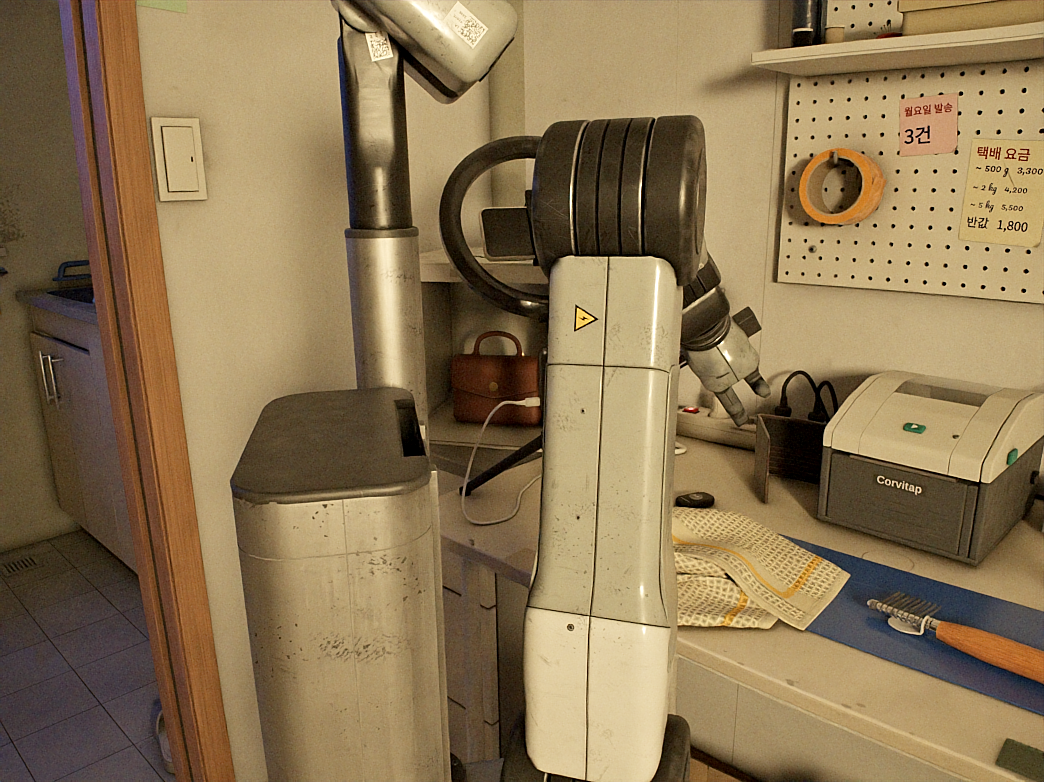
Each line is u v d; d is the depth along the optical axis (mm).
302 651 366
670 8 1275
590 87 1416
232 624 1370
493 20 469
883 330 1143
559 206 446
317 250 1367
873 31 1049
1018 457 889
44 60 2448
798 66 1023
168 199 1164
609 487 460
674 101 1305
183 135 1160
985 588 800
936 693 637
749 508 1017
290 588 358
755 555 830
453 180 1004
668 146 430
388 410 471
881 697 637
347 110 525
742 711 1455
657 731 469
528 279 1180
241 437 1323
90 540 2693
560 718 478
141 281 1153
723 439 1258
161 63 1129
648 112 1343
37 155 2486
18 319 2530
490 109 1596
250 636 379
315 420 453
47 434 2632
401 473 366
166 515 1240
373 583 364
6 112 2398
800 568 826
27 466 2623
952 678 651
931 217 1048
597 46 1388
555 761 486
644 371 449
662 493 461
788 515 994
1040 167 943
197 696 1330
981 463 816
